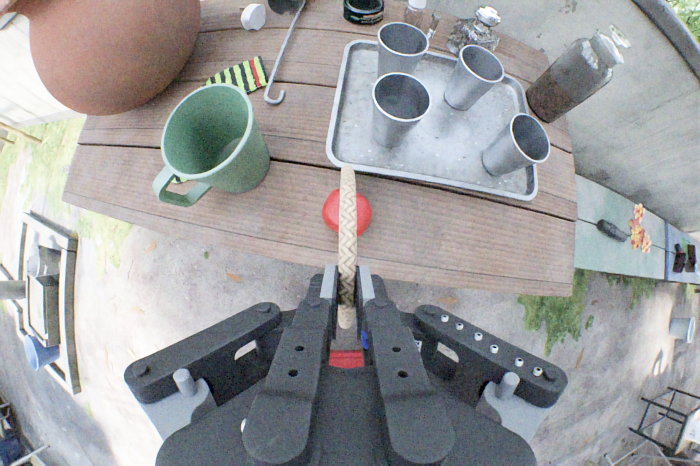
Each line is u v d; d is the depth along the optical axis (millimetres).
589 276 1095
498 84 385
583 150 835
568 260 341
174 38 256
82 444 758
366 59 383
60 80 154
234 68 371
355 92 371
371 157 355
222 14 407
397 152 357
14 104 735
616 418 898
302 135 360
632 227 670
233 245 333
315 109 367
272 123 362
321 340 63
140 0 167
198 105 259
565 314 1051
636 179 808
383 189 350
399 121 262
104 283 1023
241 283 1058
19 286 732
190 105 250
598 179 1008
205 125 292
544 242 344
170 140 242
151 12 192
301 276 1071
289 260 333
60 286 899
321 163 354
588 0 253
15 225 1026
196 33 315
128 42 193
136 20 181
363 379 56
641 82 345
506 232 345
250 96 370
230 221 338
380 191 350
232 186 295
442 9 476
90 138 357
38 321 750
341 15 405
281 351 58
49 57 121
